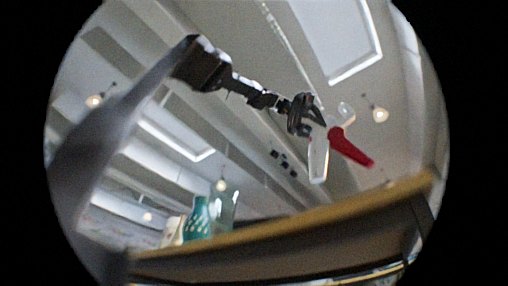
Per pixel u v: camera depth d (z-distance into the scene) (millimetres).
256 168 5404
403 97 3936
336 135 464
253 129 3591
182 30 2301
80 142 98
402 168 6071
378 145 5168
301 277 892
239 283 1078
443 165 4809
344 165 5865
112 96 154
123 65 2867
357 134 4844
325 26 3497
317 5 3214
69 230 66
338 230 303
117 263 87
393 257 689
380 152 5403
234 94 3024
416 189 243
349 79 3681
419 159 4577
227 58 360
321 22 3445
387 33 2935
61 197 80
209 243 443
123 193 5879
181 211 6255
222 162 5724
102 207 7186
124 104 168
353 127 4660
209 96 4006
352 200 298
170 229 727
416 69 2809
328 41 3712
